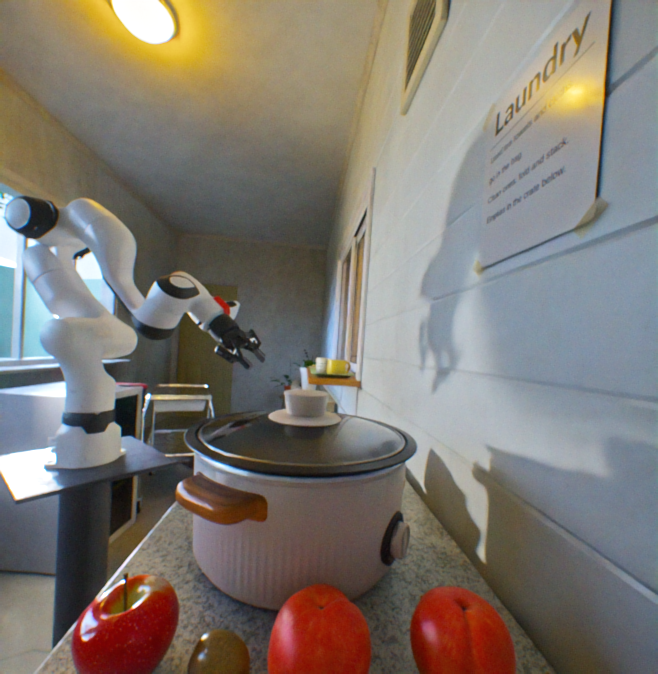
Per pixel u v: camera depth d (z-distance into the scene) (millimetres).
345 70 1822
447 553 472
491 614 271
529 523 379
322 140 2449
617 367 285
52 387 1767
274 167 2865
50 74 1990
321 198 3399
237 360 893
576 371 327
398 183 1063
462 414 550
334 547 332
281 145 2544
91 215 845
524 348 406
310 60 1773
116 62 1870
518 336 419
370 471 329
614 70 306
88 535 874
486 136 529
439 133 732
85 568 873
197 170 3003
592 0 331
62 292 862
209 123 2342
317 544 327
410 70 985
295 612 260
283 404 4692
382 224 1256
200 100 2123
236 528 334
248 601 339
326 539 329
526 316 406
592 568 296
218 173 3031
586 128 328
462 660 245
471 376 529
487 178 509
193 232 4748
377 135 1483
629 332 276
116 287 880
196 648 258
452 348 602
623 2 301
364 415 1369
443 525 593
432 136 775
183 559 422
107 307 3325
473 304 536
